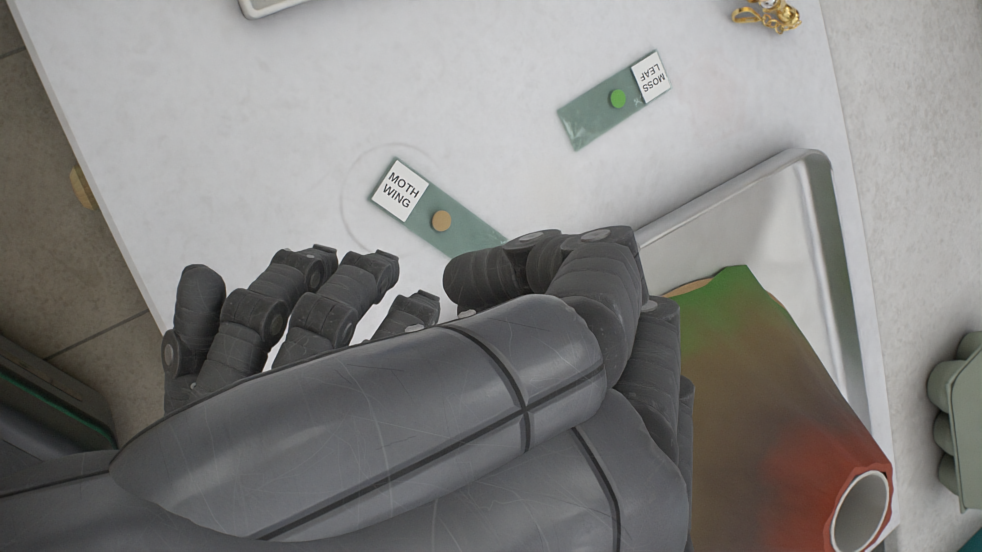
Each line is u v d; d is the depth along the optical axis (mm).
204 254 337
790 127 492
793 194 498
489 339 99
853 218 536
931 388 642
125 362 904
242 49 331
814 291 523
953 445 637
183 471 80
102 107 308
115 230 319
